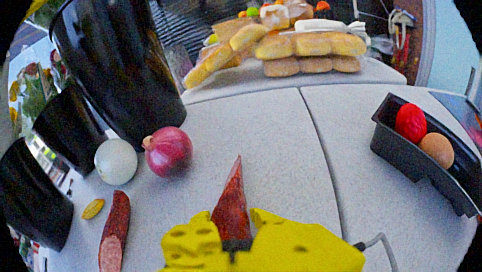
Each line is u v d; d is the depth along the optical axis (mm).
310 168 143
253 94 301
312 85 296
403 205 73
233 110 271
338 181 122
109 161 148
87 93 137
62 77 159
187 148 162
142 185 183
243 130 218
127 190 181
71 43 72
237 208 104
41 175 94
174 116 258
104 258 76
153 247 110
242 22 482
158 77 207
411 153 77
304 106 226
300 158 156
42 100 99
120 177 162
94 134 269
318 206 111
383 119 136
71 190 226
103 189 196
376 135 115
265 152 176
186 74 1528
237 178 129
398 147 91
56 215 99
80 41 81
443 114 100
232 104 290
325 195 117
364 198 99
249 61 552
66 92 164
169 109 244
